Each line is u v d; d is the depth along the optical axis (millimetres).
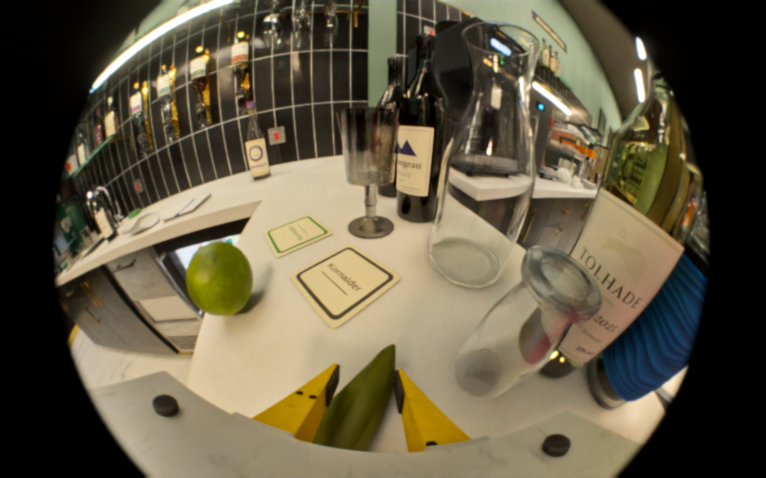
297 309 166
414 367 124
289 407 50
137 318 405
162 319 523
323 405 71
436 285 195
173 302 514
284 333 143
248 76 538
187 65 331
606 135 1682
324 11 433
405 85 817
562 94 1024
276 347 131
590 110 1233
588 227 72
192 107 489
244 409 82
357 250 241
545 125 607
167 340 574
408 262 226
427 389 109
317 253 239
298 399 58
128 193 468
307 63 613
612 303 50
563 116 1192
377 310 169
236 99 586
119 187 402
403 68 753
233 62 413
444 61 479
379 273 207
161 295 453
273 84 620
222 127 633
